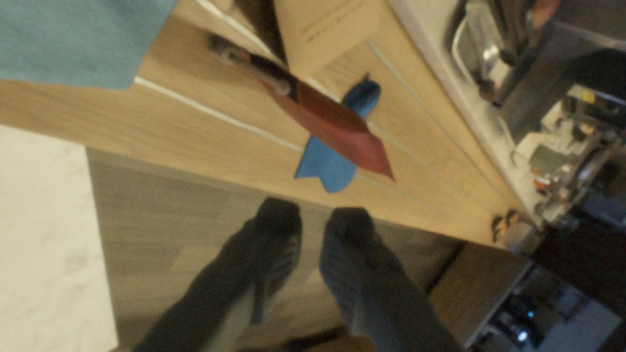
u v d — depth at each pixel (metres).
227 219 1.817
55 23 0.275
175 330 0.094
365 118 0.634
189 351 0.090
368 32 0.485
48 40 0.277
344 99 0.560
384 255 0.135
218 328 0.098
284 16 0.359
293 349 0.052
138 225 1.476
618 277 5.208
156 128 0.382
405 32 0.581
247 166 0.502
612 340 5.114
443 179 1.078
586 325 5.281
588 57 0.978
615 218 4.708
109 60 0.310
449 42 0.584
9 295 0.485
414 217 1.084
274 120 0.490
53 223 0.473
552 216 2.714
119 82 0.323
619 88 0.930
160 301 1.805
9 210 0.430
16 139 0.397
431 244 4.708
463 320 5.516
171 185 1.481
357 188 0.749
